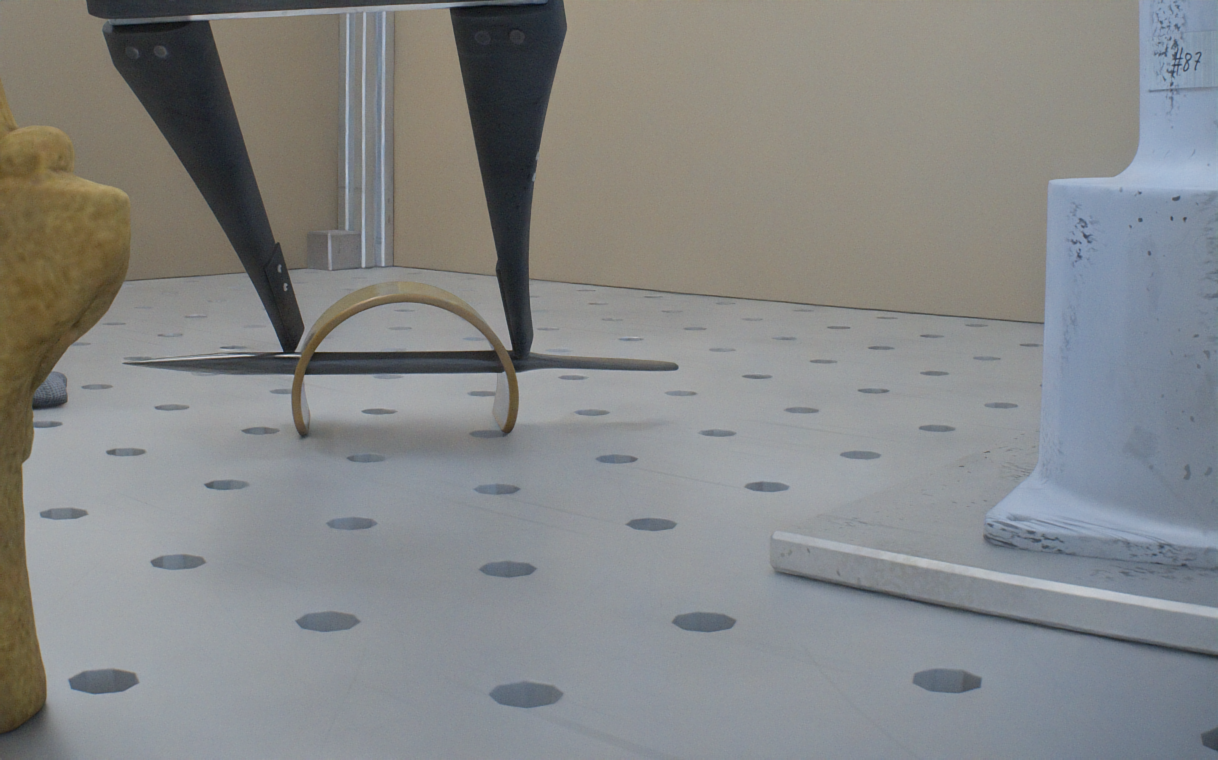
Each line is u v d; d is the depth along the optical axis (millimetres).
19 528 213
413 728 217
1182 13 294
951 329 700
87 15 887
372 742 211
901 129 770
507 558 314
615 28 905
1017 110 724
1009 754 202
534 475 395
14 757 197
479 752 208
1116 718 213
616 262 907
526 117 396
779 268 825
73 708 218
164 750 204
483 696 231
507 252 427
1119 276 284
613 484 384
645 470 401
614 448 430
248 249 443
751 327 714
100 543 315
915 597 278
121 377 543
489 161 407
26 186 202
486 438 444
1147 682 227
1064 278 306
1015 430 449
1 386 205
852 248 792
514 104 393
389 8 386
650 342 661
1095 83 694
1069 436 301
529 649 255
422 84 1026
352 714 222
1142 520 276
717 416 481
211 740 209
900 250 771
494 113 396
